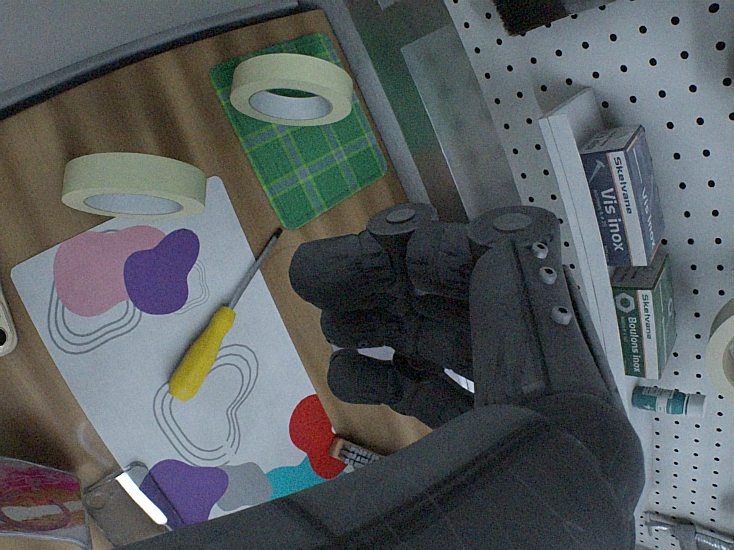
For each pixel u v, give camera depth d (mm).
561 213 400
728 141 250
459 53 409
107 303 359
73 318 340
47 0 215
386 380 132
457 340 118
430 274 81
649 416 421
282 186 463
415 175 548
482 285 64
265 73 347
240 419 438
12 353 307
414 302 108
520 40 334
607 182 272
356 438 530
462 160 483
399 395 133
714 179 272
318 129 489
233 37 426
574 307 62
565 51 312
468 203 511
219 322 405
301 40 472
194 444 407
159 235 388
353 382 130
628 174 257
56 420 328
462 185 503
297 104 441
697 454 399
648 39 257
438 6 392
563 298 58
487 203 490
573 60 311
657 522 477
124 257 369
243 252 440
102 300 357
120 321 366
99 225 354
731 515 397
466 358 115
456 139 473
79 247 343
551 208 405
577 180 270
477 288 65
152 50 401
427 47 431
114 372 362
